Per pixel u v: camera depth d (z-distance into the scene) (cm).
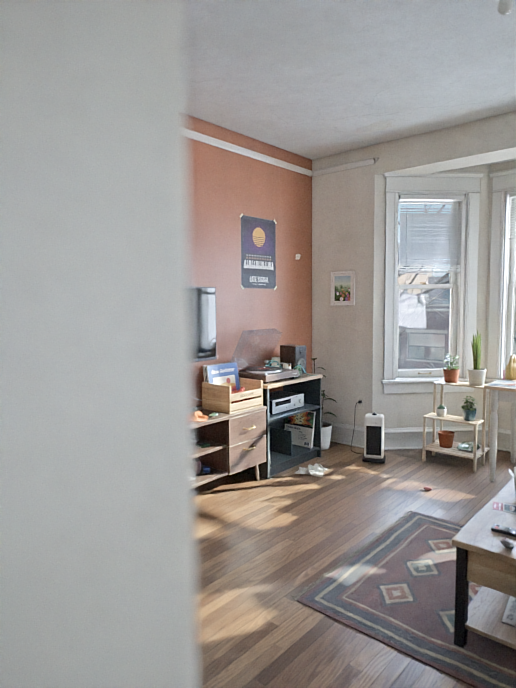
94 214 24.3
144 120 26.2
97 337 24.8
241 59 283.0
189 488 29.9
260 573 251.6
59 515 23.7
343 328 472.9
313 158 479.5
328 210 475.1
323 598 228.9
